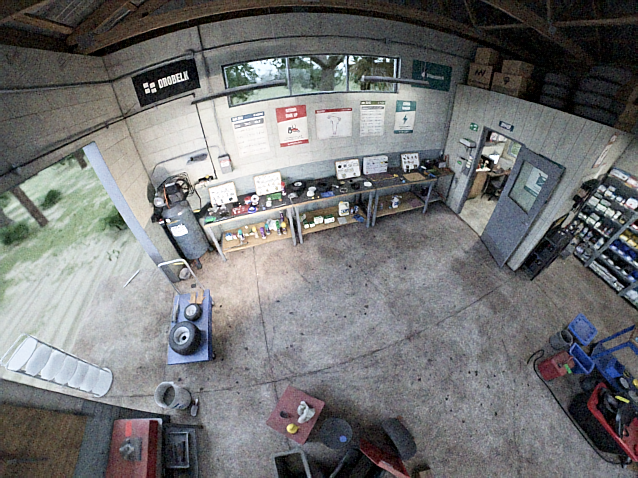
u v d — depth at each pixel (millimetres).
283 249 3757
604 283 2272
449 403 1712
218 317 2784
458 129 3498
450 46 2556
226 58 2118
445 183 4362
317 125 3132
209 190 3264
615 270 2212
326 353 2381
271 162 3338
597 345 1487
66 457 563
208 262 3599
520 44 2731
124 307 2816
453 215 4207
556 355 1545
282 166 3440
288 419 1511
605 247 2225
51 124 987
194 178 3082
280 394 2010
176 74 2021
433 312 2640
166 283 3245
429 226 3983
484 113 2777
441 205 4500
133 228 2384
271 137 3067
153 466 848
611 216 2094
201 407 1824
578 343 1617
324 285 3153
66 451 581
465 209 4353
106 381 1819
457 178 3953
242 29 1920
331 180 3713
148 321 2659
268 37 2083
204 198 3363
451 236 3729
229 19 1785
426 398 1815
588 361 1408
